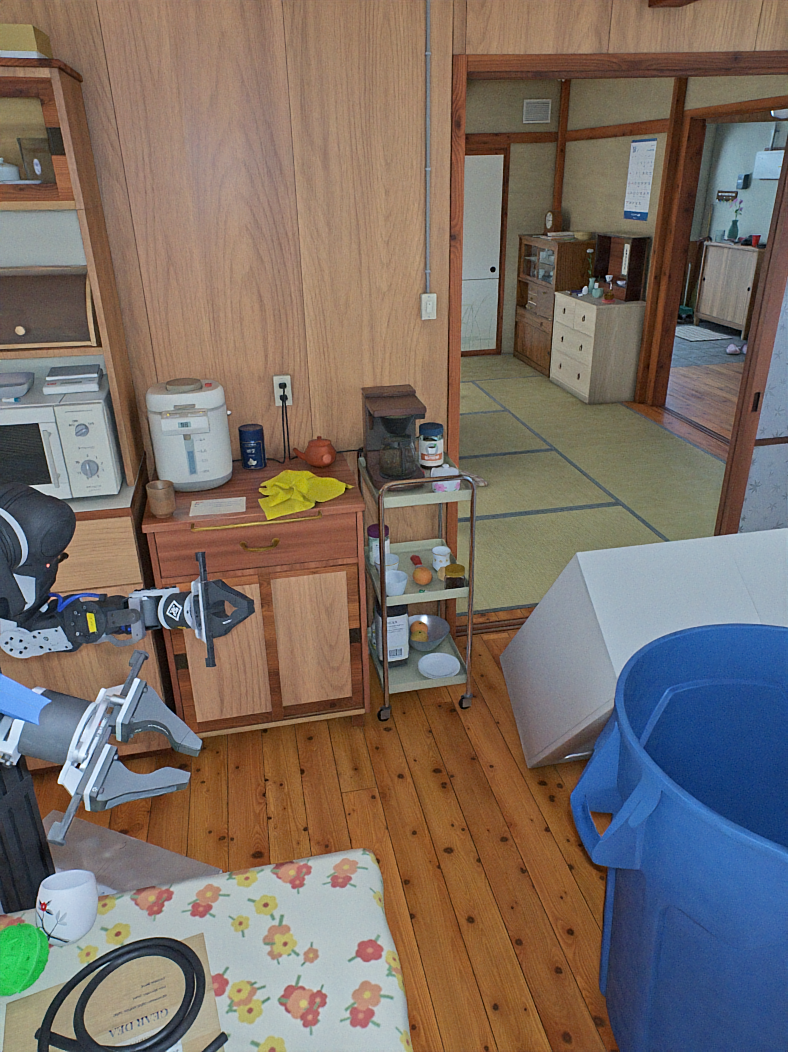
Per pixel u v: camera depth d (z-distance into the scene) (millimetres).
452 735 2443
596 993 1688
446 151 2229
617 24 2188
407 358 2453
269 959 1013
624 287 5607
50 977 1001
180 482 2206
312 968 999
